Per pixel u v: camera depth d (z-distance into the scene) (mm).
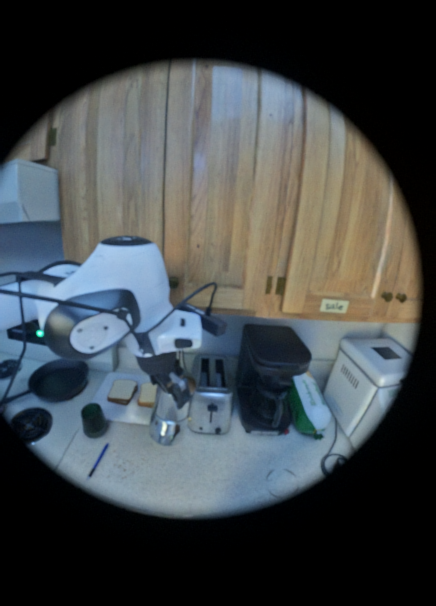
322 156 422
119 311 223
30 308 268
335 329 898
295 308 538
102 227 509
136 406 765
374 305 520
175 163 452
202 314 417
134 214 500
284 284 534
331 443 616
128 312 225
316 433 592
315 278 517
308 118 399
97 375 924
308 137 413
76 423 668
